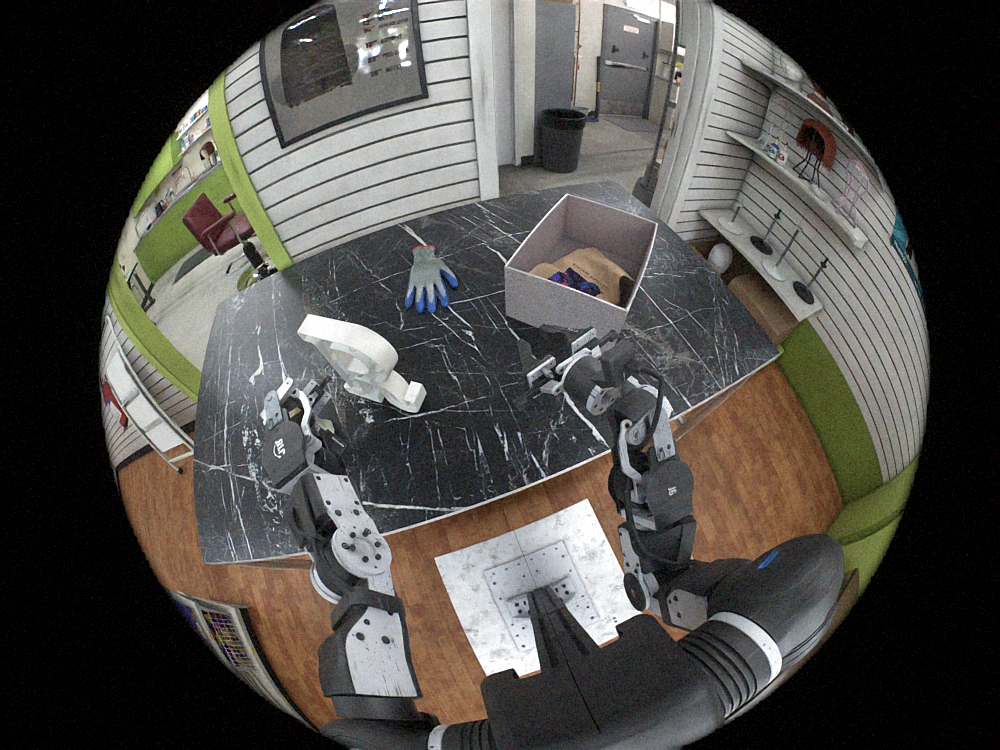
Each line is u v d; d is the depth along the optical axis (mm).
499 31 1573
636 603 305
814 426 1344
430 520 525
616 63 3139
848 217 731
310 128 622
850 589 459
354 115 652
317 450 311
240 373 673
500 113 2299
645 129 3746
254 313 786
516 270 613
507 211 980
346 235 999
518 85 2053
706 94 839
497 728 89
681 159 1187
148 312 2093
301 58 403
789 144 906
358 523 261
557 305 637
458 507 529
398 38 493
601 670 130
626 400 343
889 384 735
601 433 597
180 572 812
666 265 848
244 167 592
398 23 444
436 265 808
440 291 771
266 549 455
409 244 901
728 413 1439
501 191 2495
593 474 1317
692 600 209
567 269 813
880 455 792
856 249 794
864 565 498
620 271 738
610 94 3681
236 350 714
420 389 581
